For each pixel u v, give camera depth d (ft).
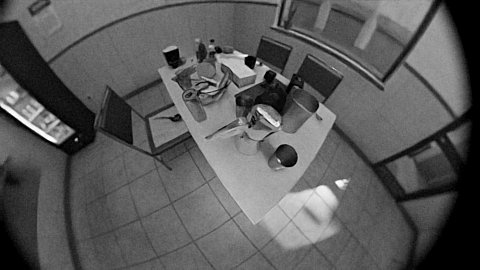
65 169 2.339
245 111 1.389
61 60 1.956
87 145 3.561
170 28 4.509
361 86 2.444
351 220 1.729
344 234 1.517
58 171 1.927
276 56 3.220
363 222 1.492
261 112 0.947
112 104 1.615
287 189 1.009
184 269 1.447
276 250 1.765
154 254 1.615
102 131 1.160
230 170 1.178
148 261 1.427
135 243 1.707
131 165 3.298
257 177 1.120
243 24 5.665
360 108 2.723
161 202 2.663
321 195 2.575
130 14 2.986
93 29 2.351
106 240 1.472
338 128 3.872
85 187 2.394
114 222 1.956
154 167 3.340
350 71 2.616
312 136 1.401
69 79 2.617
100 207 2.126
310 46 3.515
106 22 2.555
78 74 2.863
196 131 1.490
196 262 1.625
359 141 3.045
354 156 3.196
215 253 1.827
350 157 3.206
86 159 3.130
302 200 2.598
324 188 2.698
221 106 1.765
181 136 2.450
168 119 2.740
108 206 2.236
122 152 3.573
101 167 3.059
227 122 1.578
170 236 2.053
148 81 5.727
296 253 1.590
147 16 3.488
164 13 3.820
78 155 3.158
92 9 1.832
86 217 1.707
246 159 1.253
